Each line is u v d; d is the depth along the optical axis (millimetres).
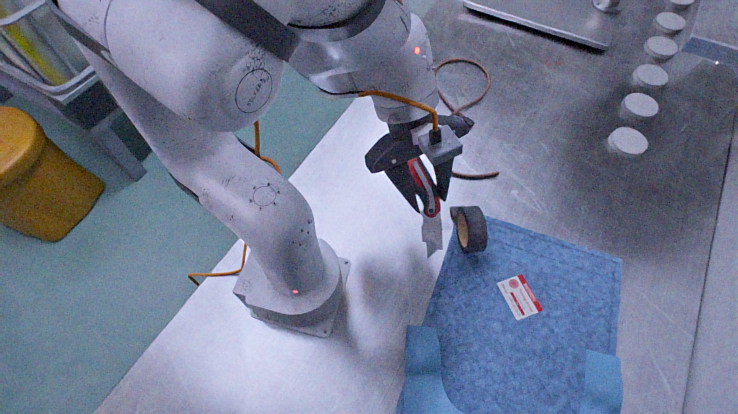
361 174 751
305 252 453
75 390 1343
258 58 235
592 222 698
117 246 1608
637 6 1006
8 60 1373
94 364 1384
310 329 601
